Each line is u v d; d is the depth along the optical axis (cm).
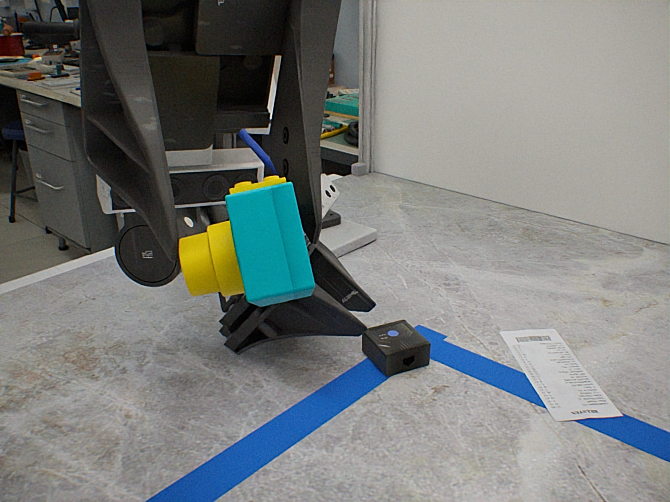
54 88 248.8
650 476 47.4
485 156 99.9
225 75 33.2
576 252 83.5
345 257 82.5
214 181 37.1
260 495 45.9
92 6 24.9
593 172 89.4
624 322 67.4
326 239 83.8
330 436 51.5
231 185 37.8
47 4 403.9
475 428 52.3
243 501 45.4
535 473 47.7
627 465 48.4
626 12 80.6
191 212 55.3
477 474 47.6
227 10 28.9
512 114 94.8
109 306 71.0
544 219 94.2
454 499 45.4
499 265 80.1
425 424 52.8
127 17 25.5
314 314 58.5
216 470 48.1
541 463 48.6
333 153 168.6
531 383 57.6
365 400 55.7
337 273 62.3
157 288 74.9
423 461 48.9
